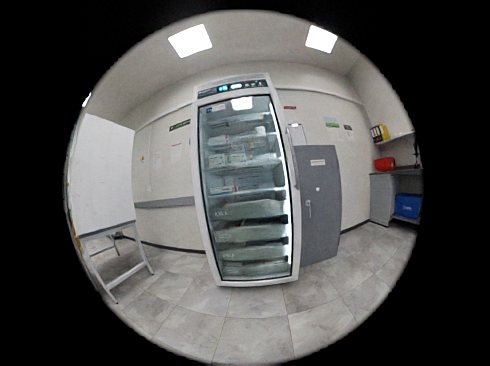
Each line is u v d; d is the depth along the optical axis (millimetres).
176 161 1547
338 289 479
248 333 324
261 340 249
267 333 306
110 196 593
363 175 1267
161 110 1579
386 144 926
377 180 1049
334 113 1289
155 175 1598
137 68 639
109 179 590
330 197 932
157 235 1633
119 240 1560
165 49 585
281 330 309
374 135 1078
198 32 466
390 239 529
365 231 1067
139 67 650
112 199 615
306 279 771
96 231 358
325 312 326
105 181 537
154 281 765
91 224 312
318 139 1347
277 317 440
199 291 771
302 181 959
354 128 1251
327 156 925
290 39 681
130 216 818
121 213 709
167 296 607
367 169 1249
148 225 1651
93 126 276
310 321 307
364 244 829
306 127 1359
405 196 469
